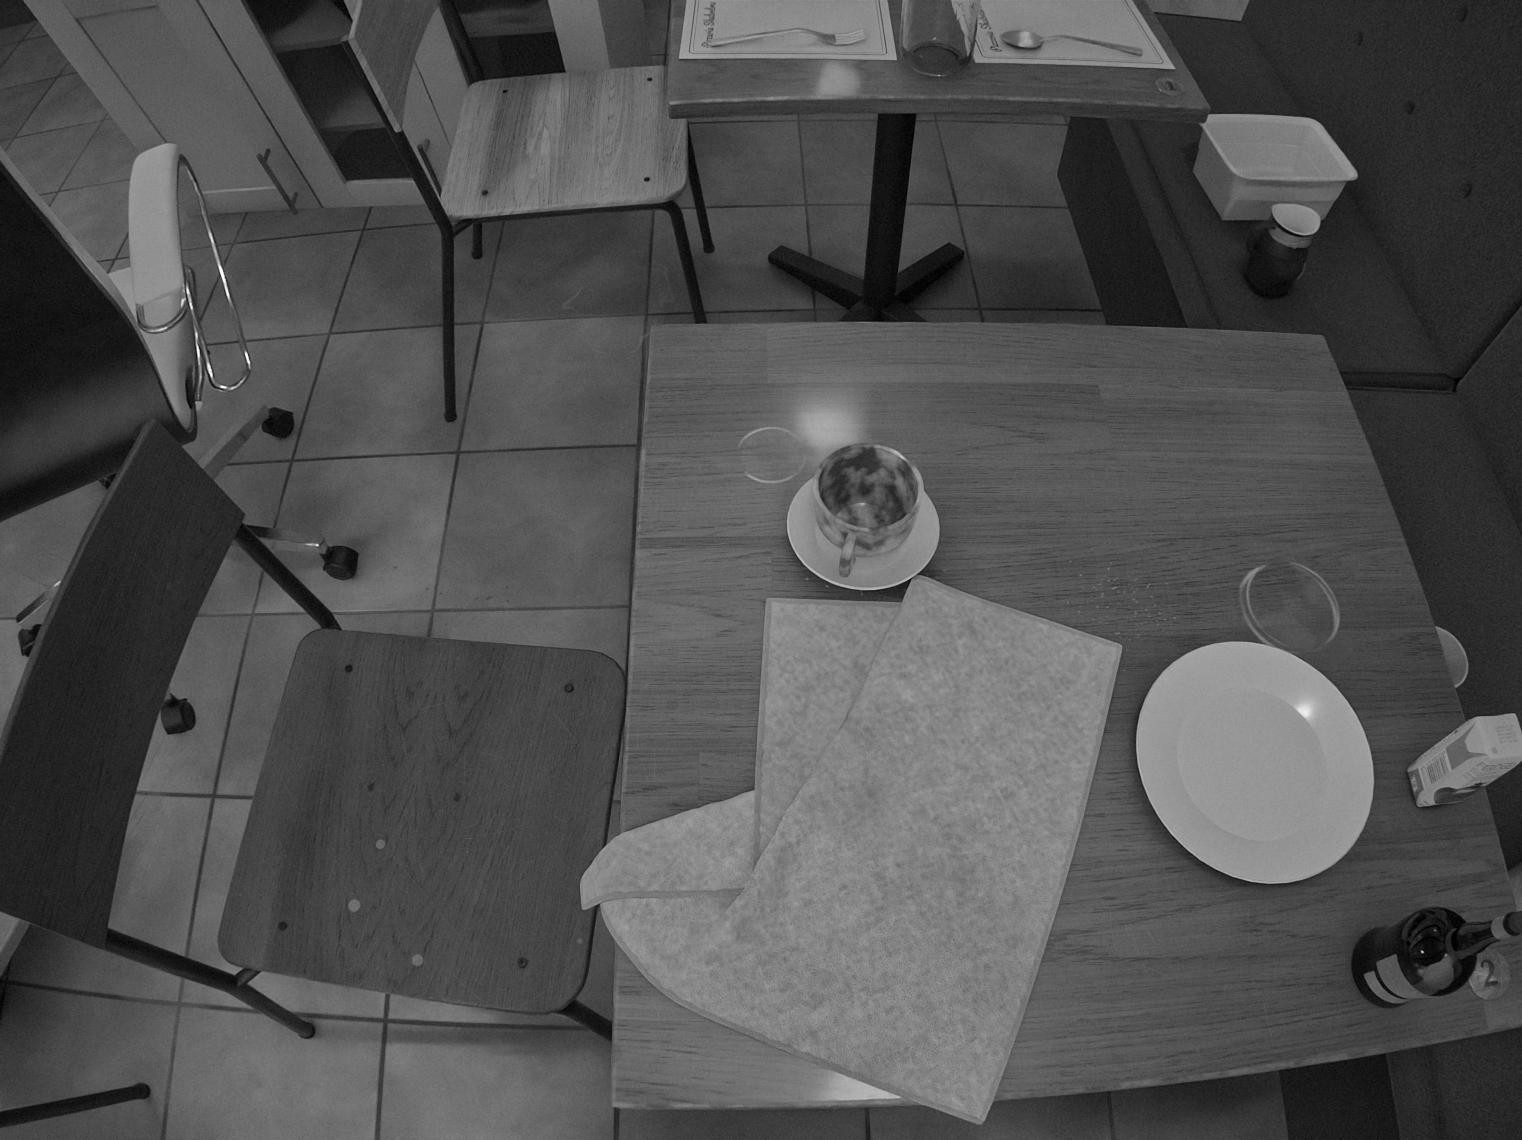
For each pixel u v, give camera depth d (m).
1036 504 0.878
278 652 1.649
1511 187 1.187
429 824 1.034
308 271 2.137
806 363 0.963
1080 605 0.826
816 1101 0.635
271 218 2.244
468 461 1.850
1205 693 0.775
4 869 0.683
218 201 2.215
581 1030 1.344
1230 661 0.783
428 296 2.079
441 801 1.047
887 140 1.619
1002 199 2.225
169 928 1.401
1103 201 1.974
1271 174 1.592
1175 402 0.939
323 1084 1.293
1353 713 0.752
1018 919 0.693
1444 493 1.246
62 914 0.736
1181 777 0.741
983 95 1.201
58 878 0.740
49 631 0.766
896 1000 0.666
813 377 0.954
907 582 0.839
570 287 2.081
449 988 0.946
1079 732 0.766
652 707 0.784
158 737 1.565
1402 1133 0.904
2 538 1.779
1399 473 1.262
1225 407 0.936
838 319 2.023
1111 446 0.911
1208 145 1.508
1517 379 1.208
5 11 2.900
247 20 1.672
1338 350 1.379
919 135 2.351
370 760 1.071
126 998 1.342
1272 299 1.430
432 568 1.732
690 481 0.893
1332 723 0.754
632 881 0.708
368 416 1.911
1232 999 0.659
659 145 1.612
